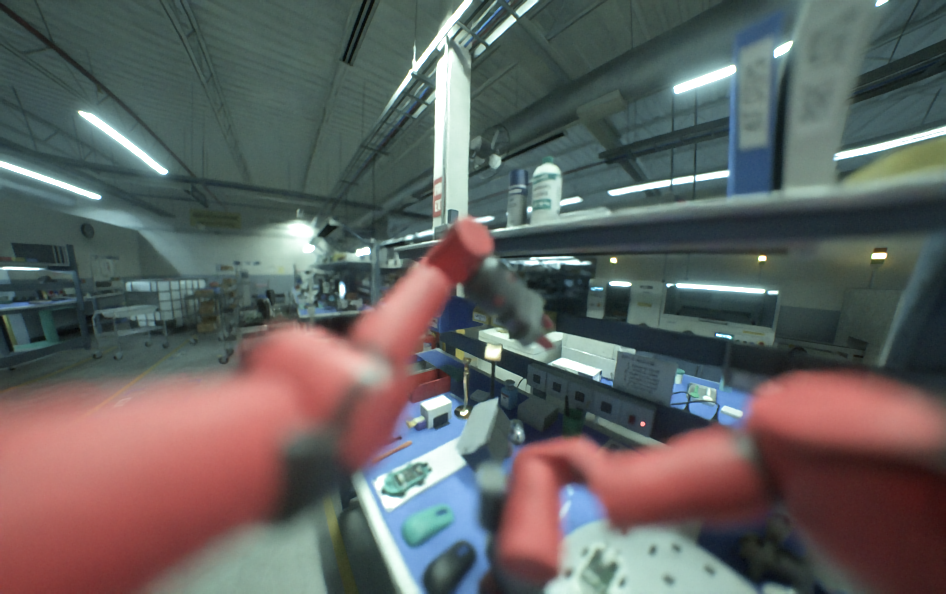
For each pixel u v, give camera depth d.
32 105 3.439
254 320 2.417
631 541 0.397
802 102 0.263
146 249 6.389
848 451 0.102
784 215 0.286
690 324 2.349
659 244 0.467
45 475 0.055
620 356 0.736
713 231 0.355
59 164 2.983
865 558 0.106
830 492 0.110
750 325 1.959
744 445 0.161
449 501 0.523
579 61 2.962
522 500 0.229
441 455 0.659
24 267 2.546
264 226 8.459
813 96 0.255
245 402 0.115
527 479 0.249
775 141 0.358
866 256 1.794
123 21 2.223
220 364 3.105
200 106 3.611
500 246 0.740
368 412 0.142
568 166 6.327
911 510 0.094
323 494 0.125
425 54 1.673
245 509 0.097
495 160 1.966
